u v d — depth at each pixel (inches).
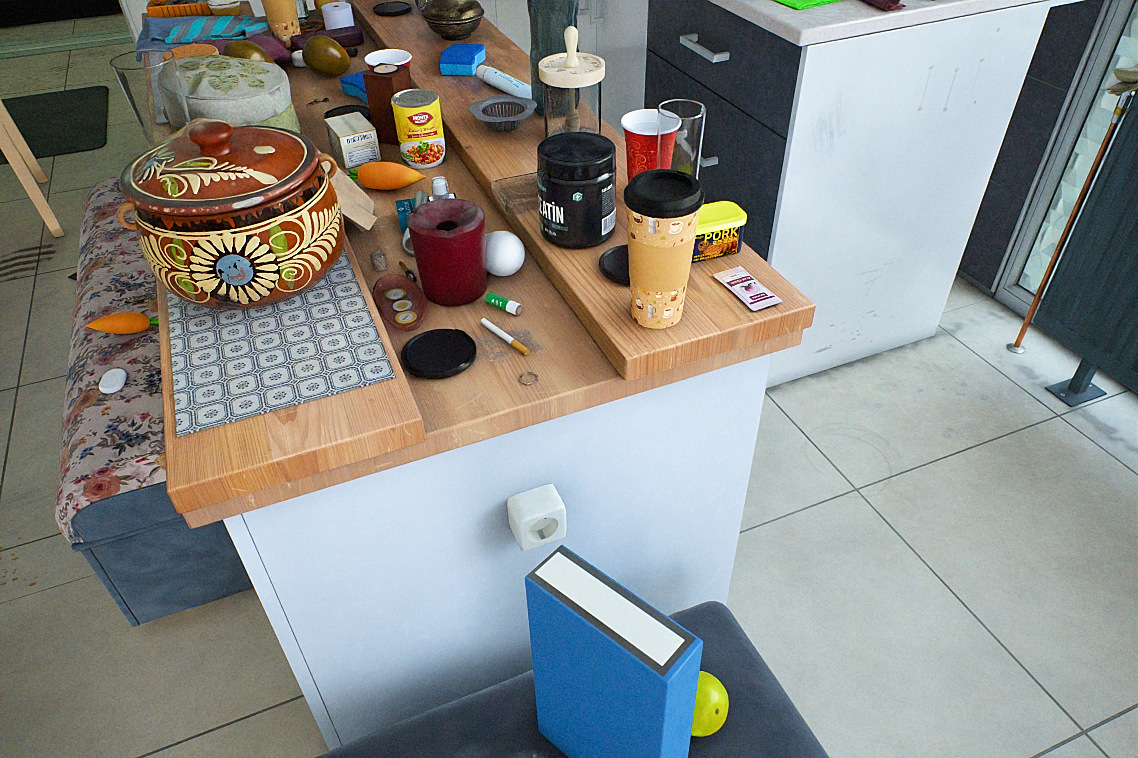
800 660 59.02
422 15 65.24
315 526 34.20
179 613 63.41
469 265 38.06
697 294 37.34
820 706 56.35
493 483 36.96
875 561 65.53
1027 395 80.33
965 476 72.33
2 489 74.01
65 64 161.32
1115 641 59.73
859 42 60.94
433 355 35.99
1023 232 87.25
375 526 35.62
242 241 33.73
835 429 77.27
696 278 38.37
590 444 37.98
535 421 34.57
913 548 66.44
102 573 56.19
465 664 45.05
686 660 27.47
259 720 56.59
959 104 68.81
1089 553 65.72
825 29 59.05
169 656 60.58
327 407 31.95
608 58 91.13
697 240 38.54
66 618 63.37
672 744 30.40
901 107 66.46
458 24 64.02
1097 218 71.82
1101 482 71.45
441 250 37.04
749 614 62.03
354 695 42.66
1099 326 74.19
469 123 53.04
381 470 32.78
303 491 31.82
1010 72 68.90
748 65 66.80
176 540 56.99
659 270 33.11
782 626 61.18
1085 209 72.63
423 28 68.49
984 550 66.14
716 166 75.70
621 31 86.40
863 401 80.22
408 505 35.64
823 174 67.53
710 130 74.99
